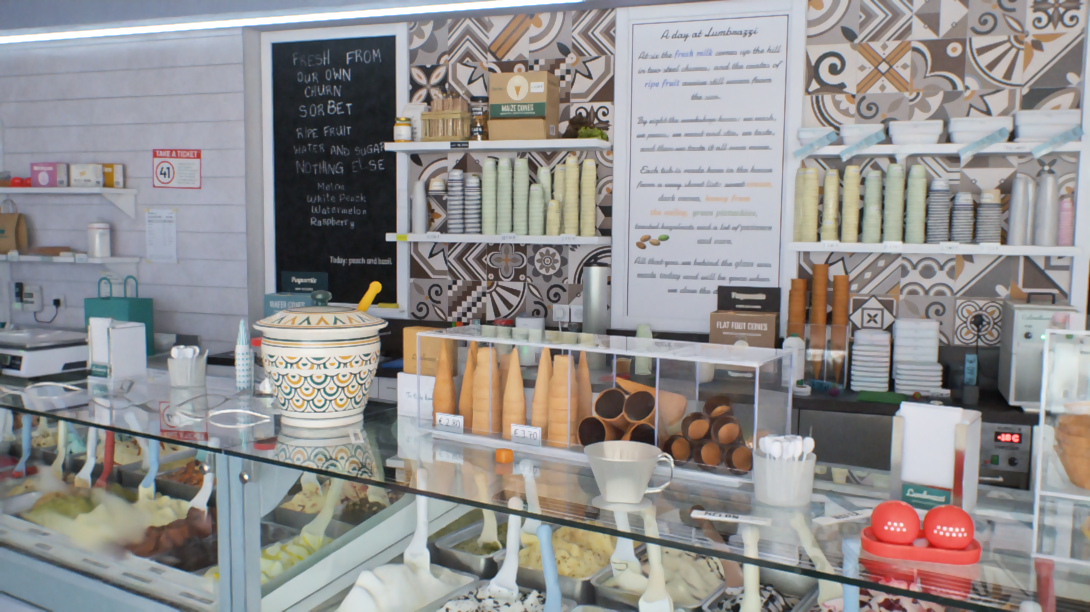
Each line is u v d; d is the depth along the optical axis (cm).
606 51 450.8
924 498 139.4
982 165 400.5
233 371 476.0
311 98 506.0
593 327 448.2
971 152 379.4
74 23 500.2
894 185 392.5
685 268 446.0
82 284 549.9
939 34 401.7
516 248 475.0
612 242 455.3
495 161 455.8
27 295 557.4
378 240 499.8
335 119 502.2
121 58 526.4
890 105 410.6
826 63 418.0
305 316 191.0
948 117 403.3
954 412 136.6
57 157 548.0
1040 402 359.7
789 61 422.2
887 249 393.5
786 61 422.6
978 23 396.4
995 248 379.8
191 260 522.3
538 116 463.1
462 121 463.2
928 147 385.1
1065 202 382.5
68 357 253.0
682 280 447.0
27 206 558.9
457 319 489.4
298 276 515.1
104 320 246.2
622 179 450.9
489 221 455.9
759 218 432.6
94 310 482.9
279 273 522.4
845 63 415.3
